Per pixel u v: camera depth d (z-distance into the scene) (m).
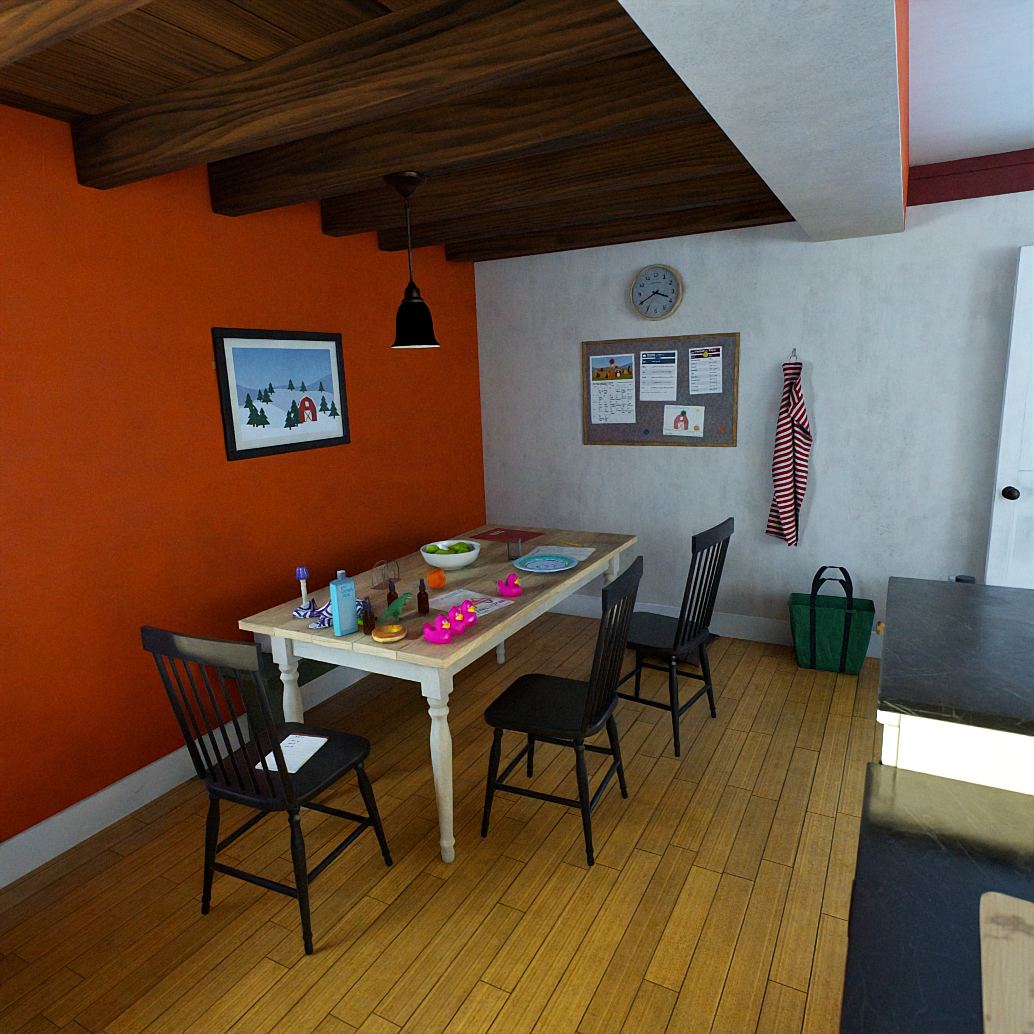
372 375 3.712
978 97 2.457
